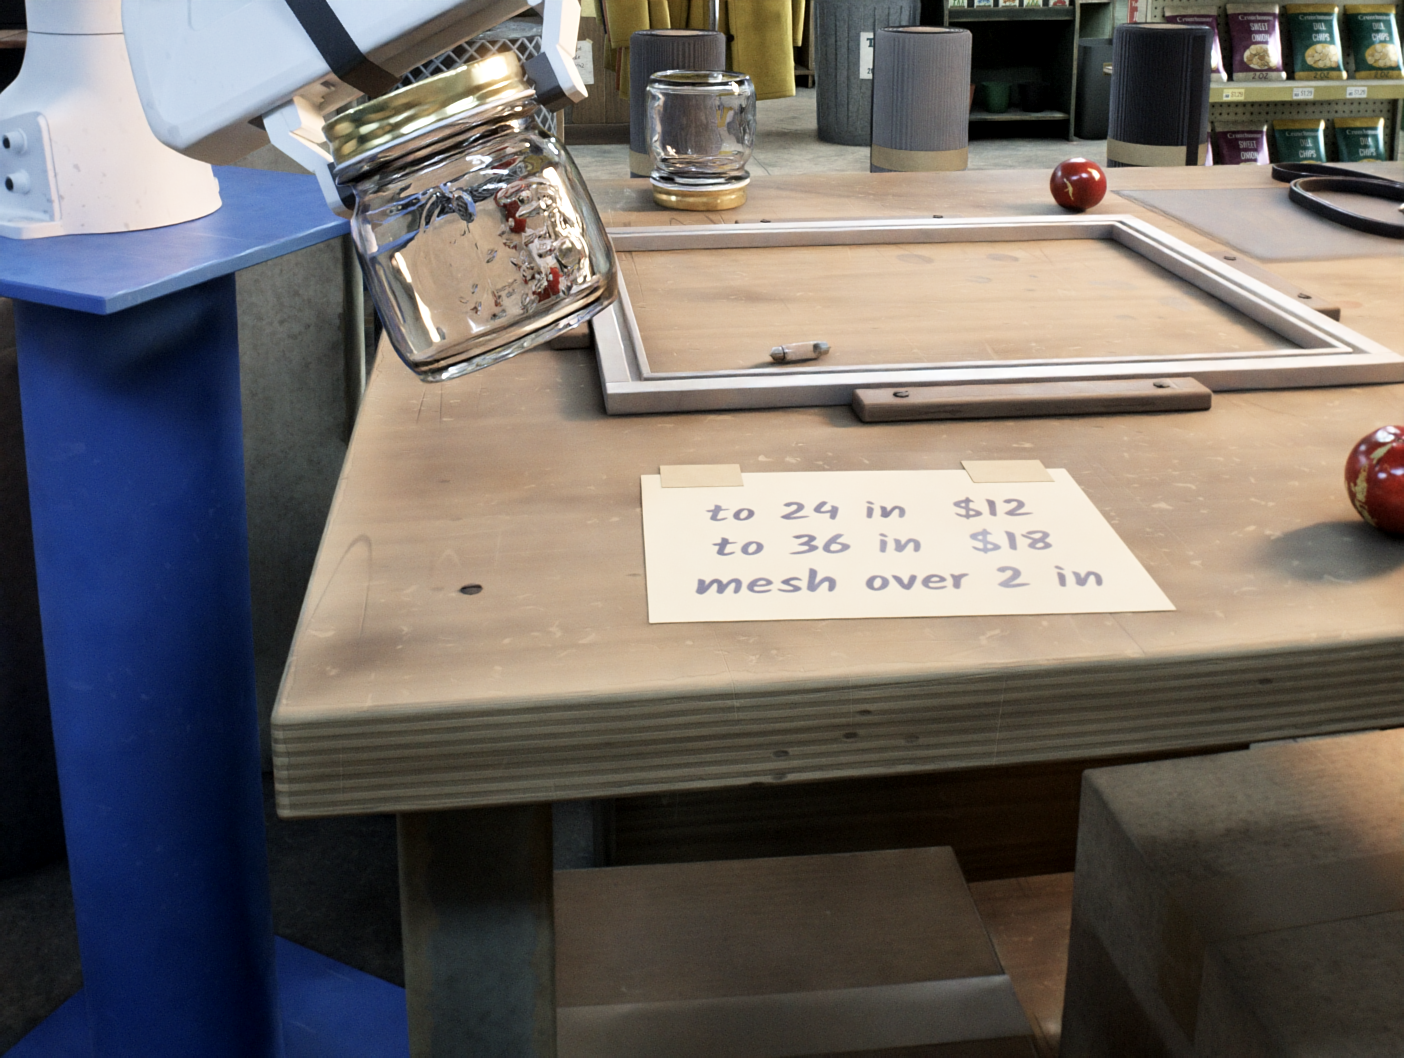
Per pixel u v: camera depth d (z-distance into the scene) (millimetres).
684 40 1235
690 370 667
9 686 1486
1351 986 754
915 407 603
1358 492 495
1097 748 425
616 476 547
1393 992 750
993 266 855
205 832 1080
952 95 1277
